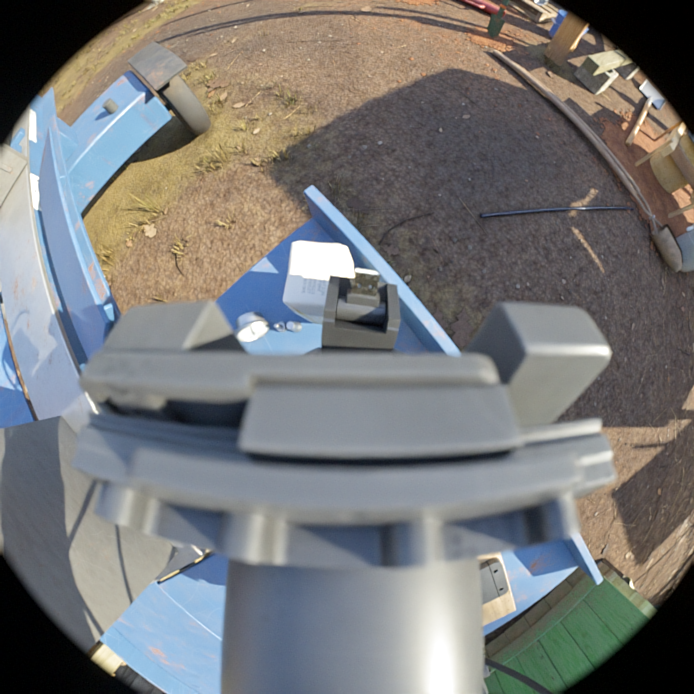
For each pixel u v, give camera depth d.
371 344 0.140
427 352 0.261
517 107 0.920
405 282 0.935
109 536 0.187
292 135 0.953
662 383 0.895
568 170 0.914
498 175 0.927
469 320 0.935
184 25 0.985
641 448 0.900
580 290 0.916
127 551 0.193
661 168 0.809
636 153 0.886
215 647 0.271
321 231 0.264
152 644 0.276
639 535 0.892
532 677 0.531
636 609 0.428
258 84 0.959
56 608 0.083
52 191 0.216
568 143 0.911
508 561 0.257
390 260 0.942
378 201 0.942
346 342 0.140
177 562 0.250
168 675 0.269
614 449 0.908
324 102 0.949
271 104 0.957
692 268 0.790
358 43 0.938
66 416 0.255
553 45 0.792
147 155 0.977
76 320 0.246
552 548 0.255
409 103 0.937
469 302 0.934
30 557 0.095
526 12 0.883
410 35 0.934
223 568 0.268
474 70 0.925
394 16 0.936
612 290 0.909
